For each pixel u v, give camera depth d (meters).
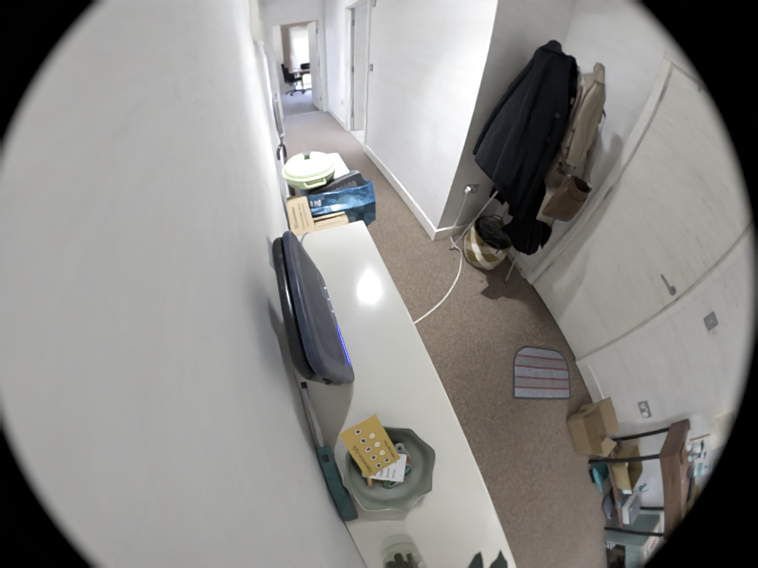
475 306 1.561
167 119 0.091
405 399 0.327
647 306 0.680
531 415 1.119
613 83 0.429
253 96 0.560
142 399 0.052
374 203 1.223
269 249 0.285
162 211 0.093
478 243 1.571
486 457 1.005
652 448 0.455
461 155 1.234
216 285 0.157
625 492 0.454
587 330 1.179
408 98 1.469
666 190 0.419
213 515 0.052
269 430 0.162
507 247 1.521
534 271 1.604
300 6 1.908
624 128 0.525
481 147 1.075
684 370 0.370
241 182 0.303
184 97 0.111
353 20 1.722
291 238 0.292
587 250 1.084
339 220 1.110
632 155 0.554
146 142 0.073
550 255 1.404
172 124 0.099
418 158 1.697
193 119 0.134
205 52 0.136
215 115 0.193
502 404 1.179
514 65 0.727
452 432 0.296
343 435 0.251
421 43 1.012
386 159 2.269
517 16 0.457
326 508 0.191
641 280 0.711
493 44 0.624
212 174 0.182
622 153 0.606
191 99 0.125
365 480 0.252
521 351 1.364
